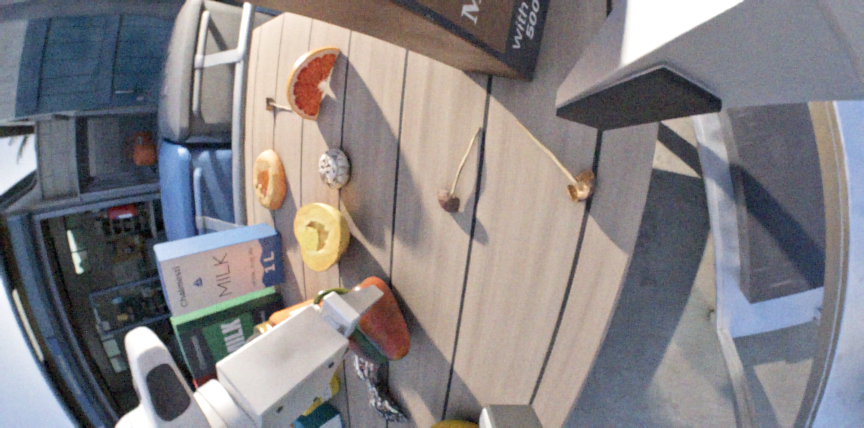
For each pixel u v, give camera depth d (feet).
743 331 1.907
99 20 3.552
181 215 2.557
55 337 4.809
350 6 0.341
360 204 1.128
